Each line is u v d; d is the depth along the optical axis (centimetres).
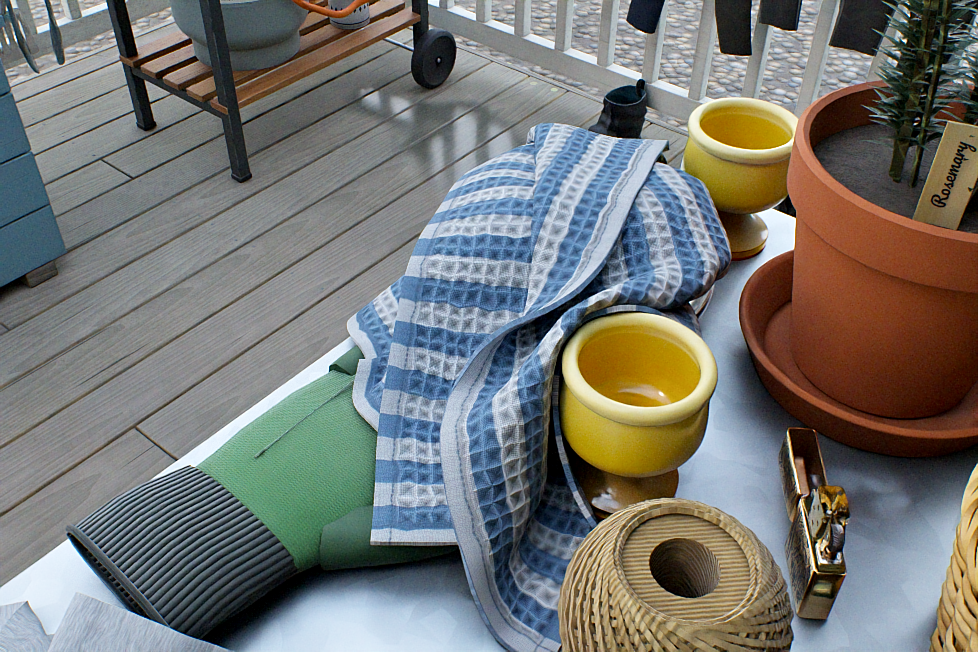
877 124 49.7
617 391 46.1
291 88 252.8
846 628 41.0
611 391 46.1
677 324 43.3
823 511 38.9
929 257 40.1
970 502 35.6
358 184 220.1
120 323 184.4
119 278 194.4
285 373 174.8
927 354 44.8
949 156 40.6
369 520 42.0
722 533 36.2
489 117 242.8
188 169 223.9
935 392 47.1
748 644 33.2
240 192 217.2
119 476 157.1
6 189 178.6
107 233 205.4
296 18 217.5
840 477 47.1
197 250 201.4
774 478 47.0
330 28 236.6
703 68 216.0
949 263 40.0
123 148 231.2
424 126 239.3
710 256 47.5
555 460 46.8
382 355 50.1
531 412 40.7
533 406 40.8
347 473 43.5
